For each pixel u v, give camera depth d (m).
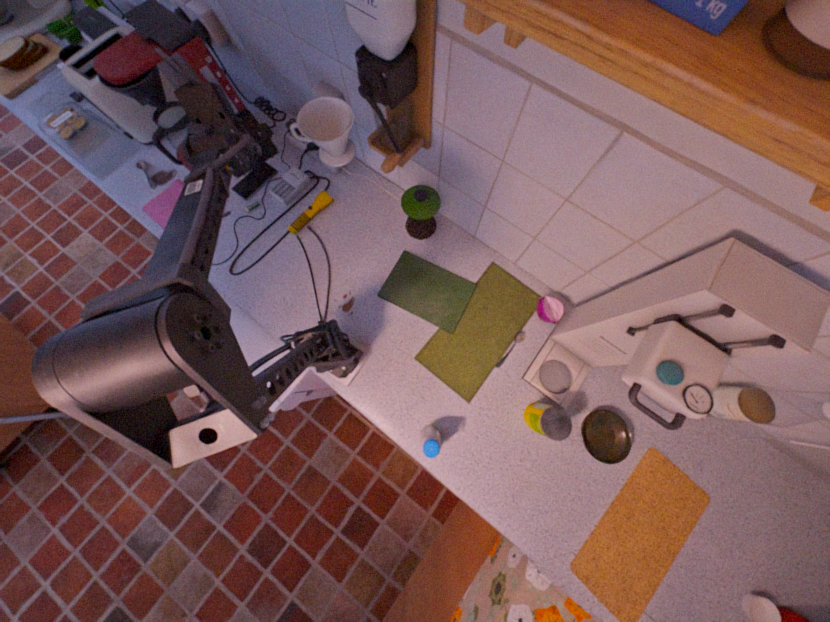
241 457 1.494
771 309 0.331
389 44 0.400
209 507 1.432
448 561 1.036
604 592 0.613
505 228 0.716
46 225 1.858
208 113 0.438
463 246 0.838
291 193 0.871
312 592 1.340
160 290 0.216
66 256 1.799
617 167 0.421
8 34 1.019
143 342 0.171
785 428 0.649
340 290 0.800
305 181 0.873
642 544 0.637
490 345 0.757
